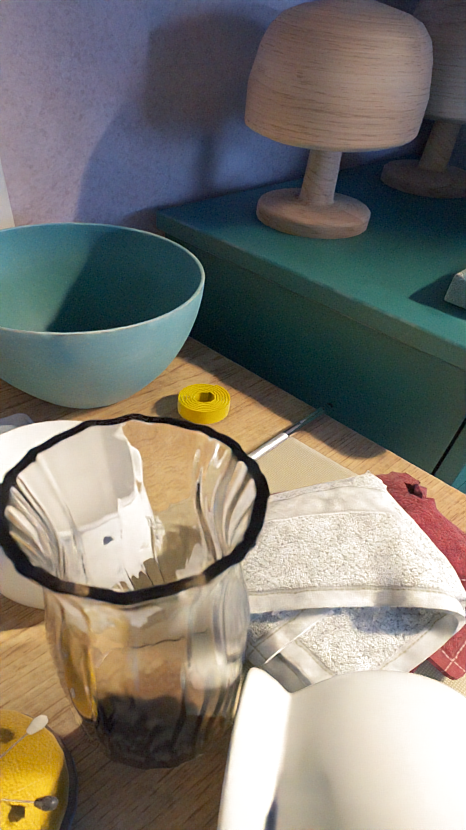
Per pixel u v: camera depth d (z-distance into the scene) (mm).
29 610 321
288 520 320
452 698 218
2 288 464
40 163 470
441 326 424
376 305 441
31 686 289
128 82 477
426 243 548
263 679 235
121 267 489
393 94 434
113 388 407
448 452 483
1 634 309
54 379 380
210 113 553
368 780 188
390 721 202
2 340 349
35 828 220
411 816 179
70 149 480
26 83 425
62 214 513
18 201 478
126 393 431
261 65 442
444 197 659
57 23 414
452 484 500
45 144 463
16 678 292
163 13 461
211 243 528
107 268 492
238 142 600
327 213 539
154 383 494
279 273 489
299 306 509
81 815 249
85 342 349
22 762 230
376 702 211
